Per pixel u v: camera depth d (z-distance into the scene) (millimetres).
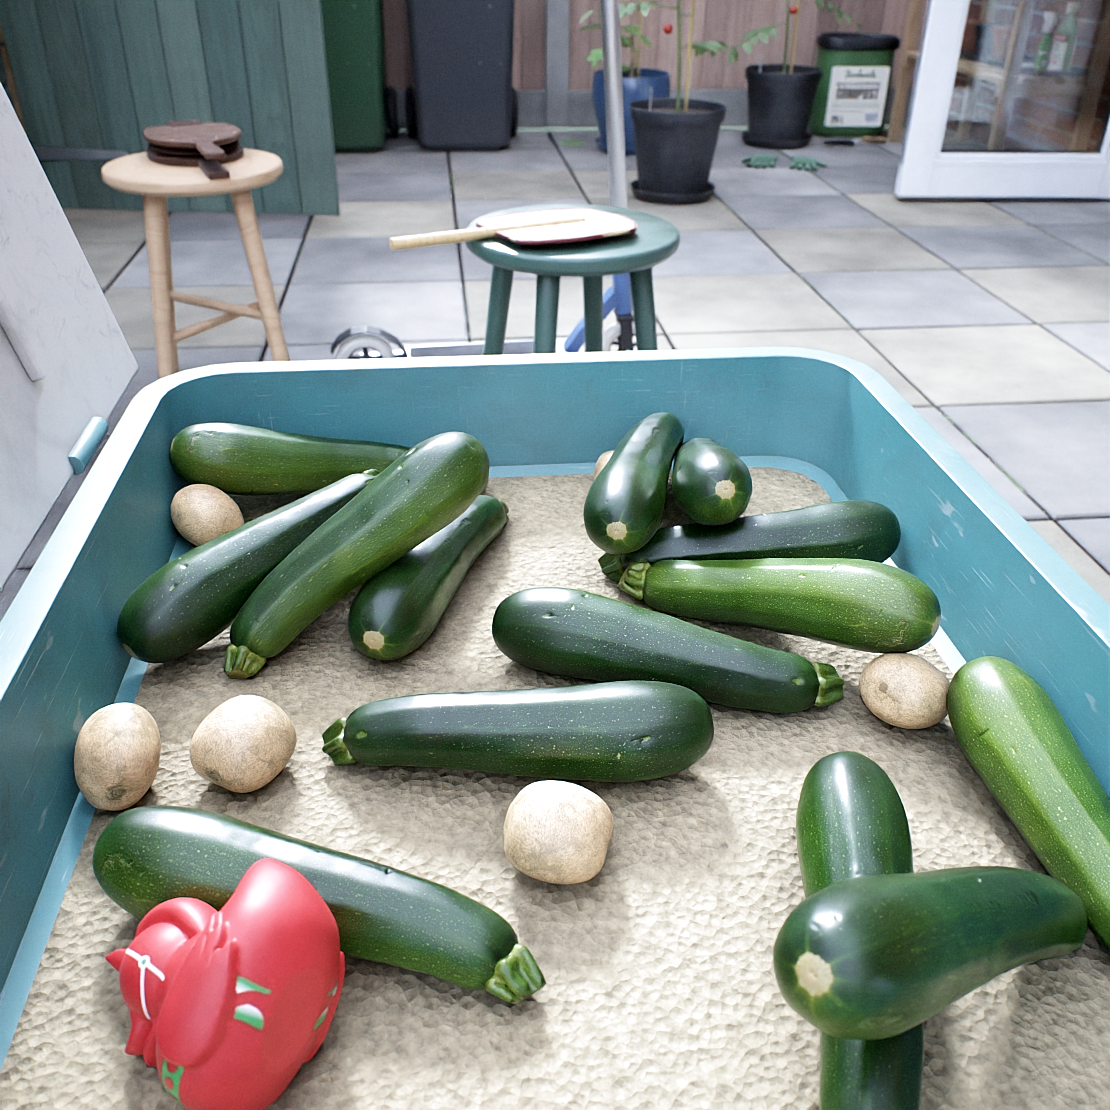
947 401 2121
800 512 691
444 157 4182
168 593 592
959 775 547
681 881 485
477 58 4072
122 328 2441
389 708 529
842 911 337
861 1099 364
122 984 399
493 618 610
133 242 3070
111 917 464
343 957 411
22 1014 424
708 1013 427
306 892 392
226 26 2959
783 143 4368
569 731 512
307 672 615
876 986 324
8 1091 396
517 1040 416
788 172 4000
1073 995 435
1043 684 548
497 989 420
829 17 4722
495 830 510
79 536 574
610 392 820
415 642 612
